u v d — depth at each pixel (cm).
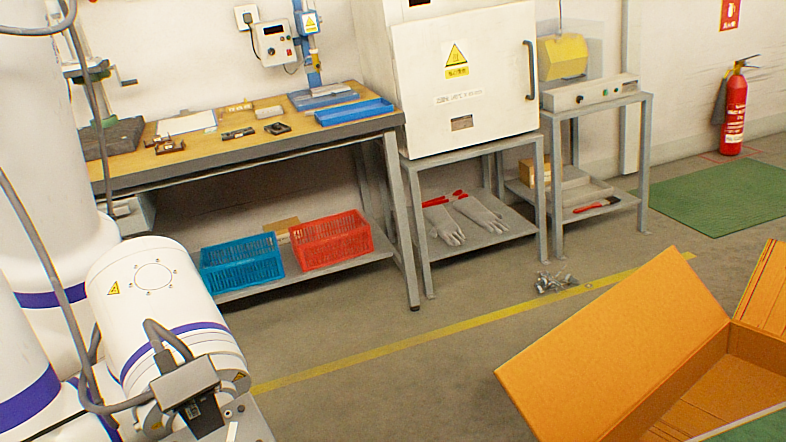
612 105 230.1
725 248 237.7
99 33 222.0
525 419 139.2
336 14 244.9
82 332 73.7
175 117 234.9
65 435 52.4
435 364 198.8
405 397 186.3
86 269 69.9
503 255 258.8
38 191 63.0
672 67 303.8
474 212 257.5
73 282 69.2
